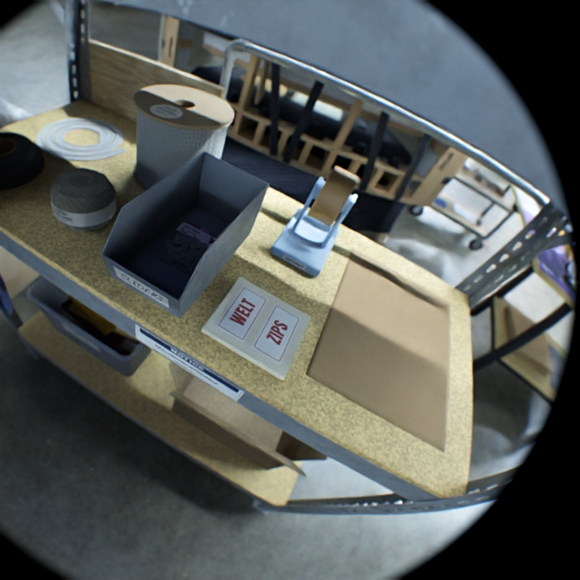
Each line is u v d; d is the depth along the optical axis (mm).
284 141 1721
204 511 1060
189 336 453
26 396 1156
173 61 1819
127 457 1117
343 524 1119
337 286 593
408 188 1884
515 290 2516
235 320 475
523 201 1436
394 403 459
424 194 1833
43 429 1100
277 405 422
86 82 803
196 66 1950
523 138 117
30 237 497
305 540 1059
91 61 752
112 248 445
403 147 1830
